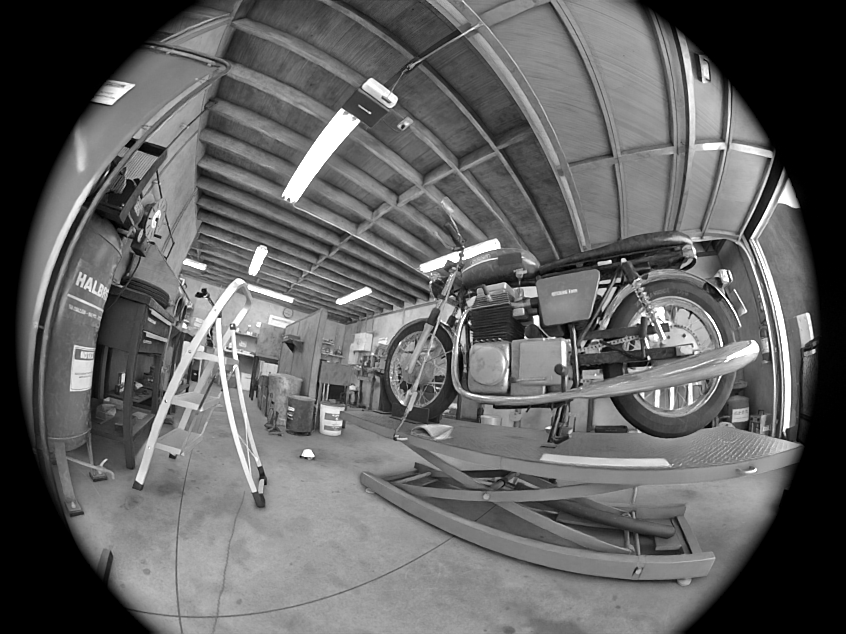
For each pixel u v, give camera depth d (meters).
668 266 0.631
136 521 0.215
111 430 0.405
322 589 0.378
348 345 7.059
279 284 4.571
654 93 0.356
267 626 0.169
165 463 0.659
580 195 1.456
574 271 0.845
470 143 1.550
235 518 0.573
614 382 0.569
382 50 0.756
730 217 0.647
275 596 0.286
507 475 0.990
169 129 0.541
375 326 6.241
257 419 2.337
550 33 0.346
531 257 1.023
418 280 4.238
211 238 2.840
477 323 1.140
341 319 7.319
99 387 0.550
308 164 1.502
